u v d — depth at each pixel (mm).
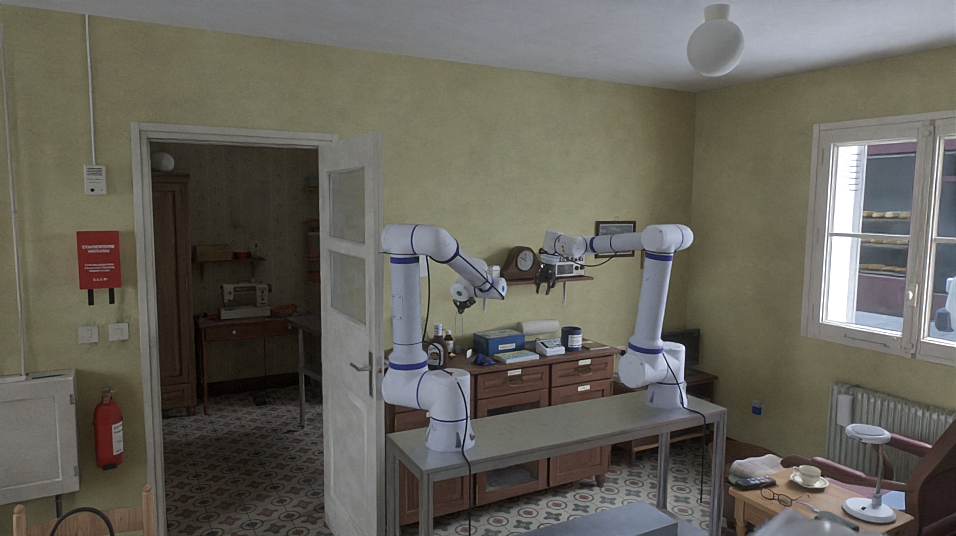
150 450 3016
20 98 2652
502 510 3623
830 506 2401
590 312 4264
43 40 2671
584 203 4151
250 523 3454
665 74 3912
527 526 3447
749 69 3744
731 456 4266
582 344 3893
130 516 1896
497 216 3838
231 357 5720
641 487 3930
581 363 3698
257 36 3080
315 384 6061
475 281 2745
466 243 3751
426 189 3592
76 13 2718
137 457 2998
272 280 5832
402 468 3195
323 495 3788
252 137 3113
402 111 3478
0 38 2580
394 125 3463
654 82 4175
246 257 5544
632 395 3173
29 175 2692
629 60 3534
